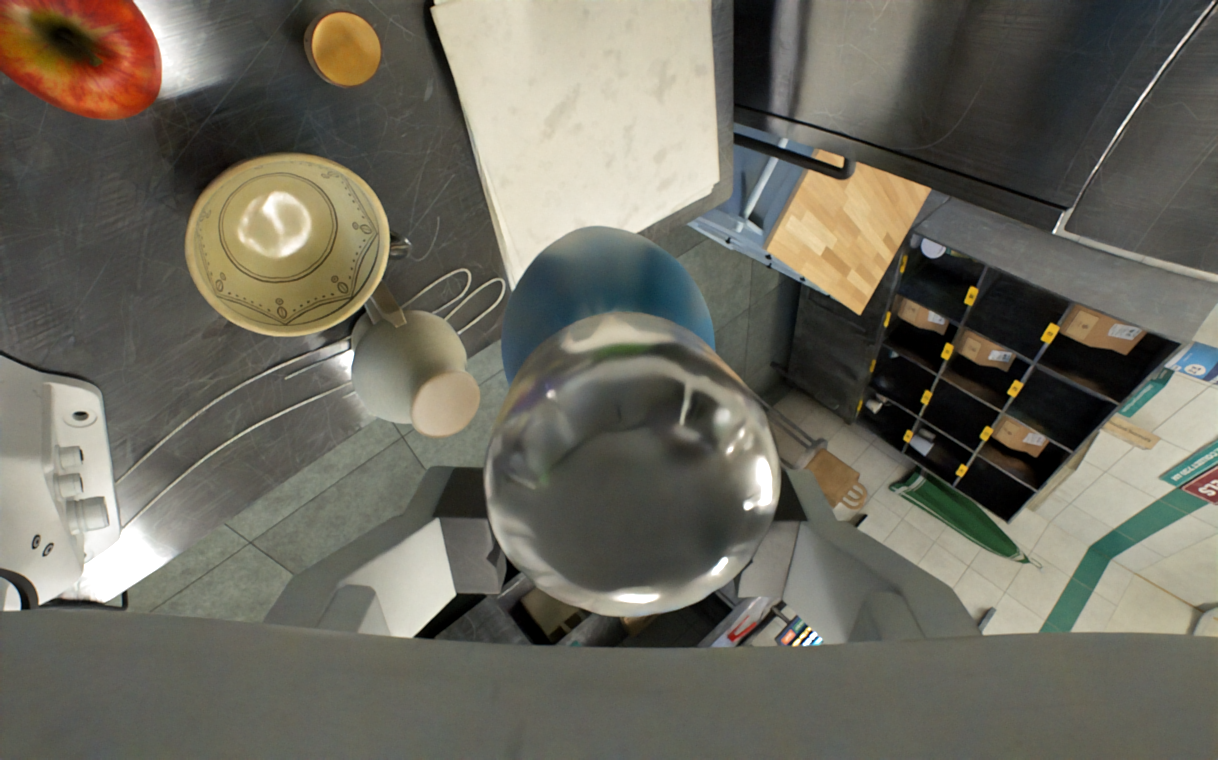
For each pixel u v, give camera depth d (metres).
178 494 0.410
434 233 0.449
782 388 3.398
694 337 0.088
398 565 0.080
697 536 0.070
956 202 2.037
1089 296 1.600
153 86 0.242
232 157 0.317
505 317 0.158
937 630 0.062
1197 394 1.766
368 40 0.309
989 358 2.094
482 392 1.796
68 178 0.271
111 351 0.327
